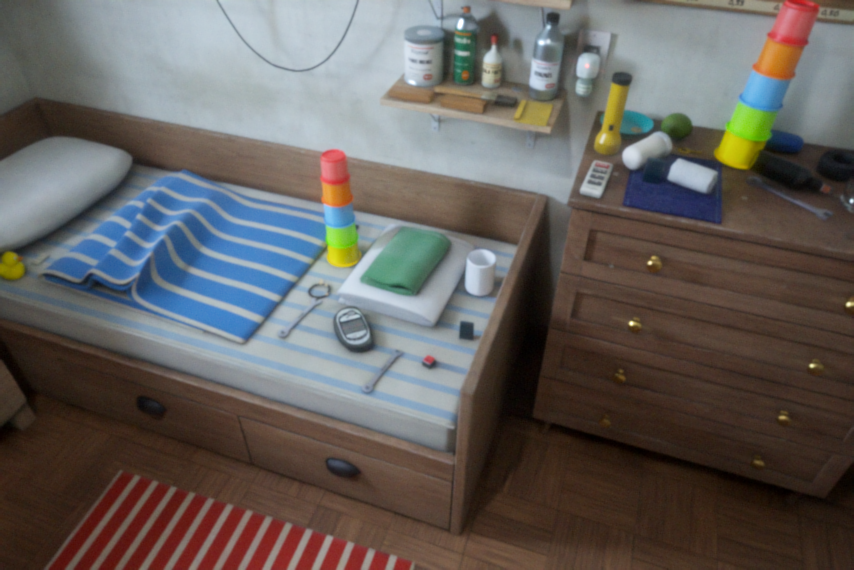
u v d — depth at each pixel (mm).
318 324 1714
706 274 1389
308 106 1984
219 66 2003
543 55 1553
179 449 1922
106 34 2074
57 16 2095
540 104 1608
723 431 1650
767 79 1339
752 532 1736
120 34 2055
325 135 2031
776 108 1377
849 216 1322
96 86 2230
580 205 1365
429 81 1680
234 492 1816
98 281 1825
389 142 1967
